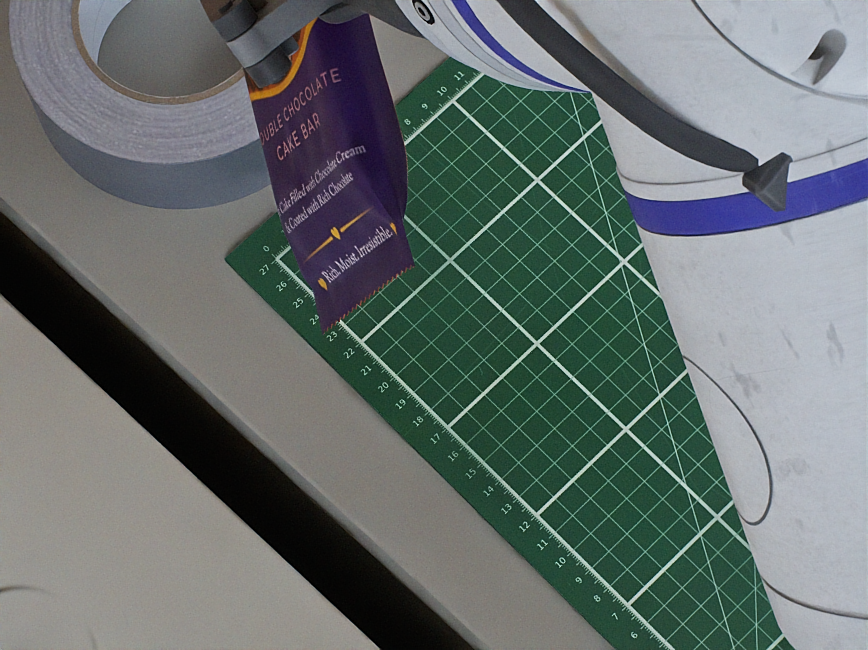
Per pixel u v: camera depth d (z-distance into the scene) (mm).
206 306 985
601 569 942
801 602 564
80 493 950
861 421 528
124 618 933
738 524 947
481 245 987
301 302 981
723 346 541
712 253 530
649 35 514
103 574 939
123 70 1021
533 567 945
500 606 942
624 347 972
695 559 943
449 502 956
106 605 935
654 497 951
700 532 946
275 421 968
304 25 696
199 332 982
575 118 1005
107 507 948
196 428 1083
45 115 965
